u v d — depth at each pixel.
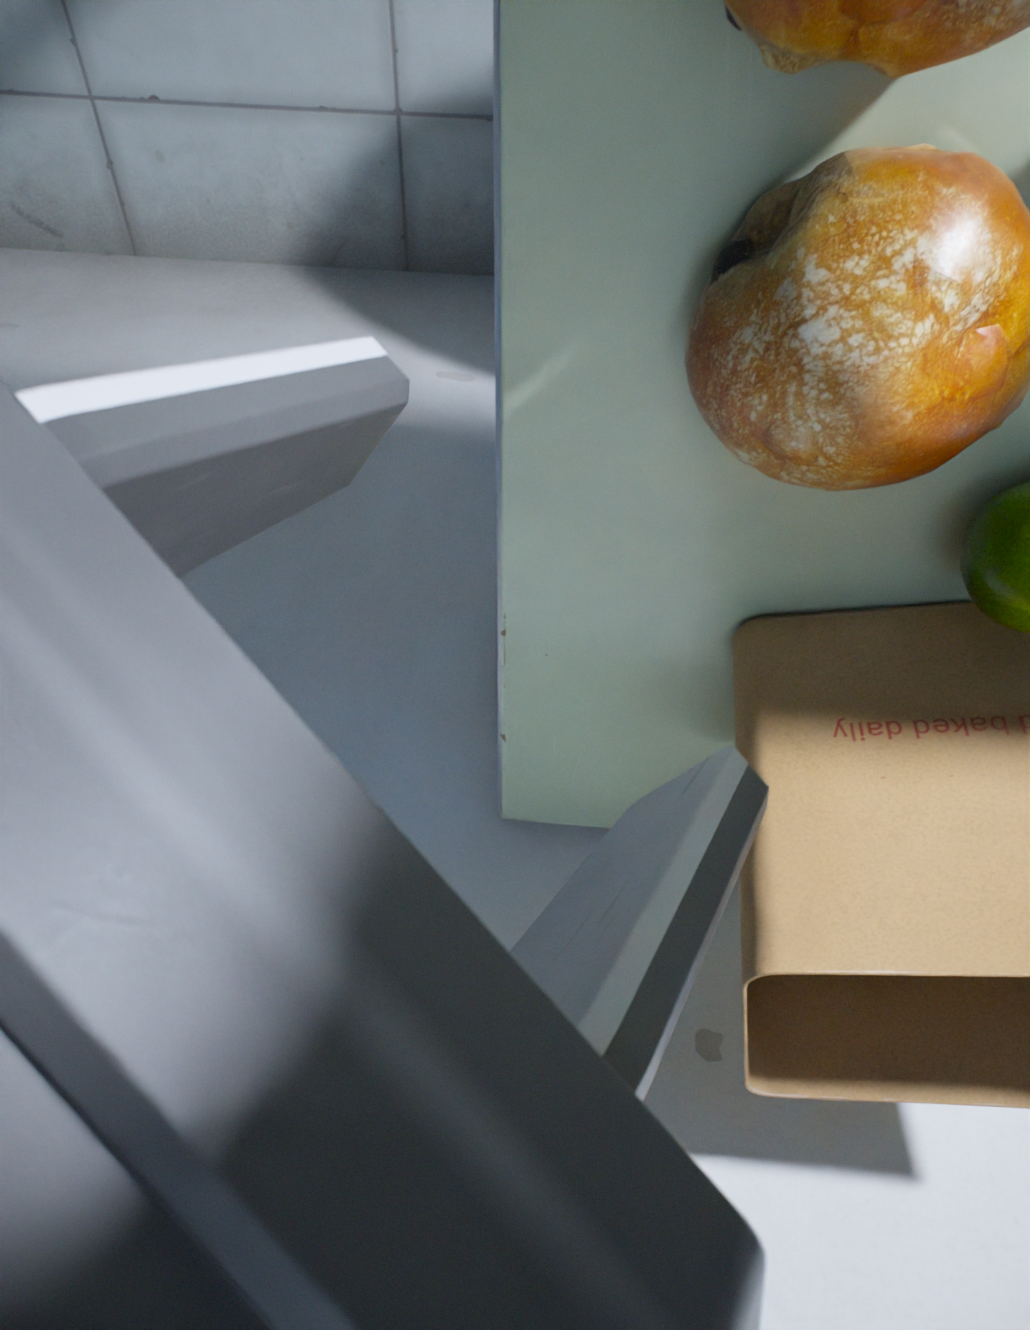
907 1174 0.443
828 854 0.315
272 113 0.964
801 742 0.350
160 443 0.082
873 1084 0.363
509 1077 0.056
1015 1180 0.442
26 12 0.925
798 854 0.317
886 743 0.342
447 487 0.799
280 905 0.053
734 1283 0.058
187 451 0.085
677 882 0.094
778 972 0.290
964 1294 0.412
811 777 0.338
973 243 0.242
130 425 0.081
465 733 0.620
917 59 0.221
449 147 0.969
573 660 0.440
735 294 0.272
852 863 0.311
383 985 0.055
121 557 0.059
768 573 0.389
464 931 0.060
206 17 0.909
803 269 0.254
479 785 0.592
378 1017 0.053
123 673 0.055
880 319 0.248
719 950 0.518
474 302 1.021
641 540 0.383
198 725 0.056
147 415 0.083
